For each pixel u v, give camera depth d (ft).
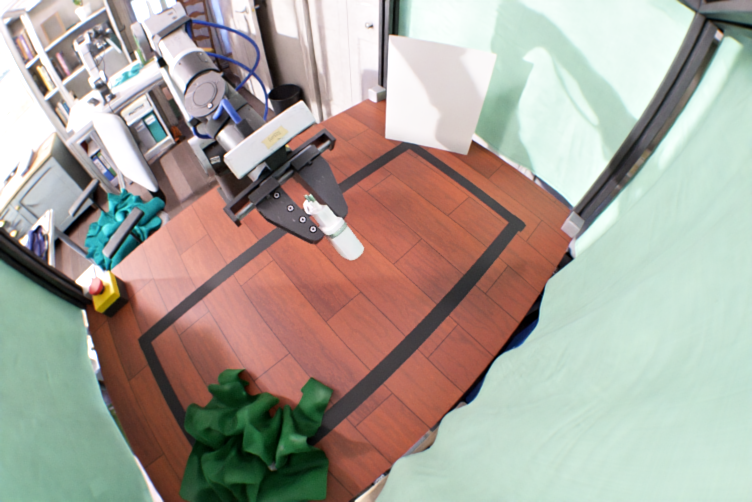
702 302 0.300
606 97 1.317
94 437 0.890
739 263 0.224
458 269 1.754
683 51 0.635
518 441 0.569
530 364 0.991
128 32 4.450
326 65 5.433
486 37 1.701
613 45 1.058
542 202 2.037
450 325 1.576
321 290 1.688
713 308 0.264
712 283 0.287
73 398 0.957
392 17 1.977
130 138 2.682
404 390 1.398
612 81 1.216
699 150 0.525
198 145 1.563
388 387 1.408
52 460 0.494
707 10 0.308
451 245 1.841
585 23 1.094
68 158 4.815
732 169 0.349
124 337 1.471
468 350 1.500
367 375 1.441
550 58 1.427
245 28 5.527
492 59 1.525
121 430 2.664
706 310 0.281
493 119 2.147
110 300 1.457
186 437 1.201
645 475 0.182
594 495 0.243
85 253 3.844
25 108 3.150
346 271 1.751
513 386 1.020
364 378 1.432
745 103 0.267
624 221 0.987
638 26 0.848
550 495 0.334
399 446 1.246
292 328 1.568
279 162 0.933
